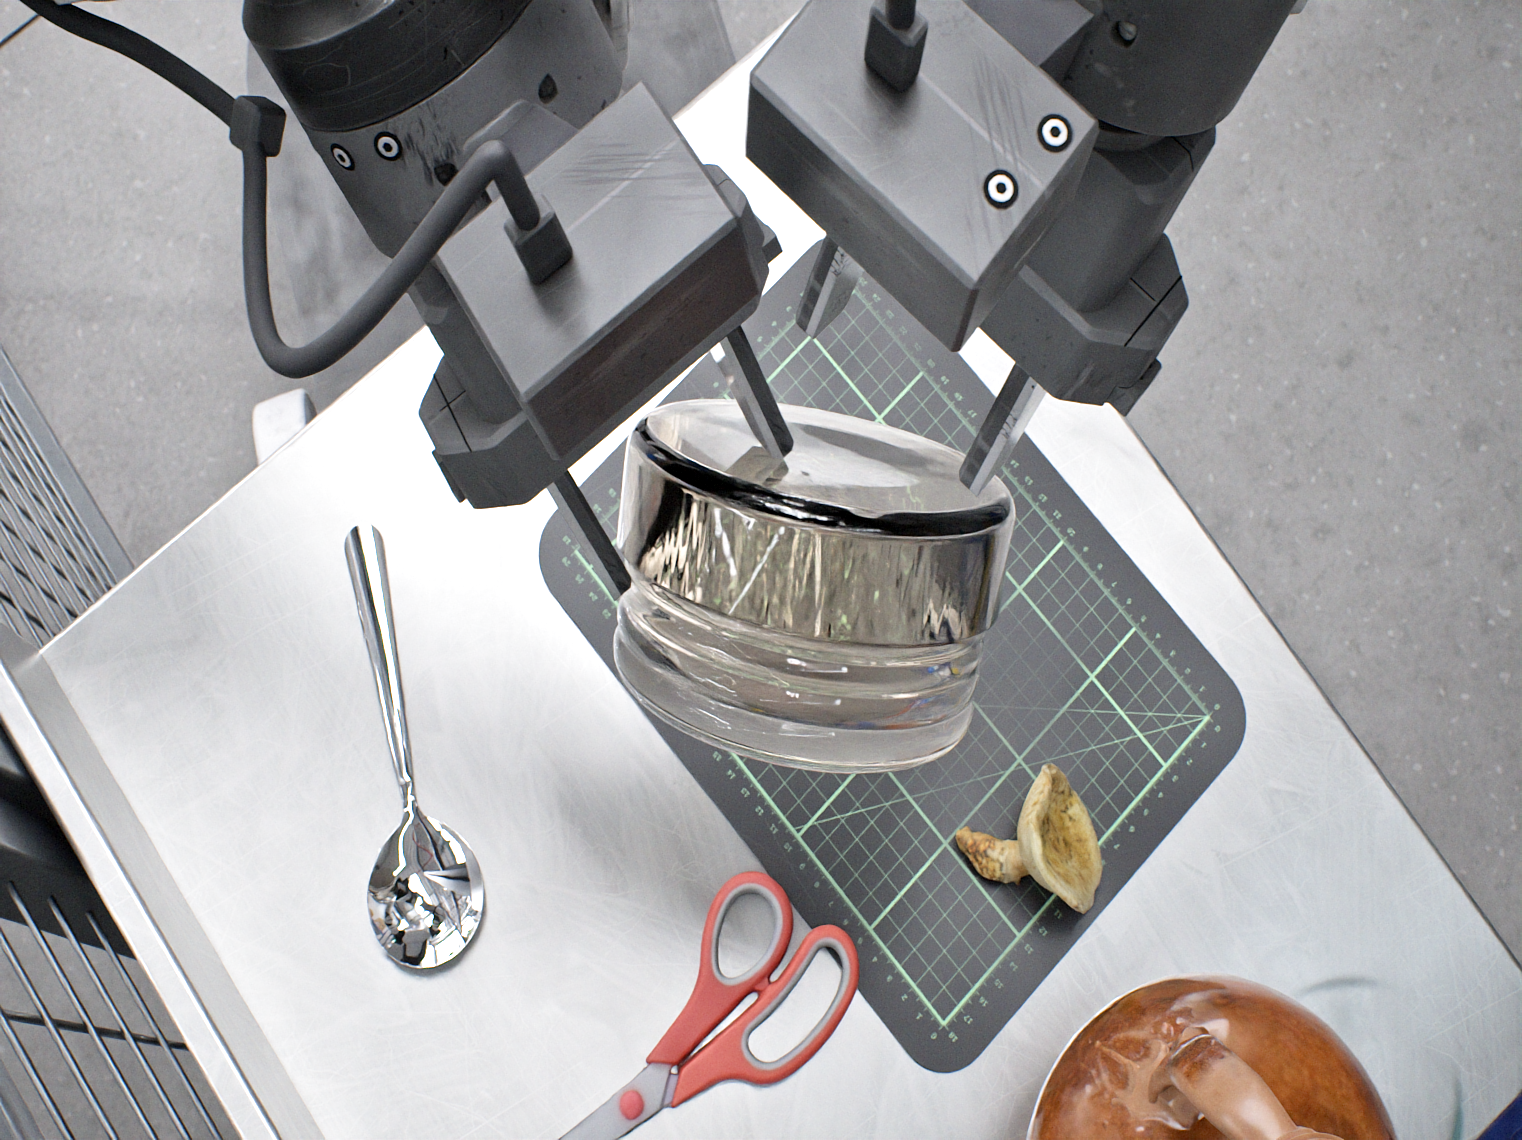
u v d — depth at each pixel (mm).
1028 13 436
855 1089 862
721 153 959
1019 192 406
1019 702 899
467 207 424
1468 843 1798
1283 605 1844
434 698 897
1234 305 1909
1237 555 1854
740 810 886
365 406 927
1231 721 899
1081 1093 741
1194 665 904
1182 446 1877
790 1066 852
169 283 1896
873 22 398
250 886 877
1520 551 1860
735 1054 854
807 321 601
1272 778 896
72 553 1526
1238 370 1895
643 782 890
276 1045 862
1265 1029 729
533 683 900
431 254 430
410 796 881
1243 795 894
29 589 1827
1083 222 506
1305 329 1905
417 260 430
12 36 1954
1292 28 1976
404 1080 860
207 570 909
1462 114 1958
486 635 904
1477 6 1984
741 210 587
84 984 1749
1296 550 1856
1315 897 884
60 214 1910
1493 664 1835
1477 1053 870
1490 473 1876
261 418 1683
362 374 1682
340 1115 856
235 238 1907
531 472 583
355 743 892
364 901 877
